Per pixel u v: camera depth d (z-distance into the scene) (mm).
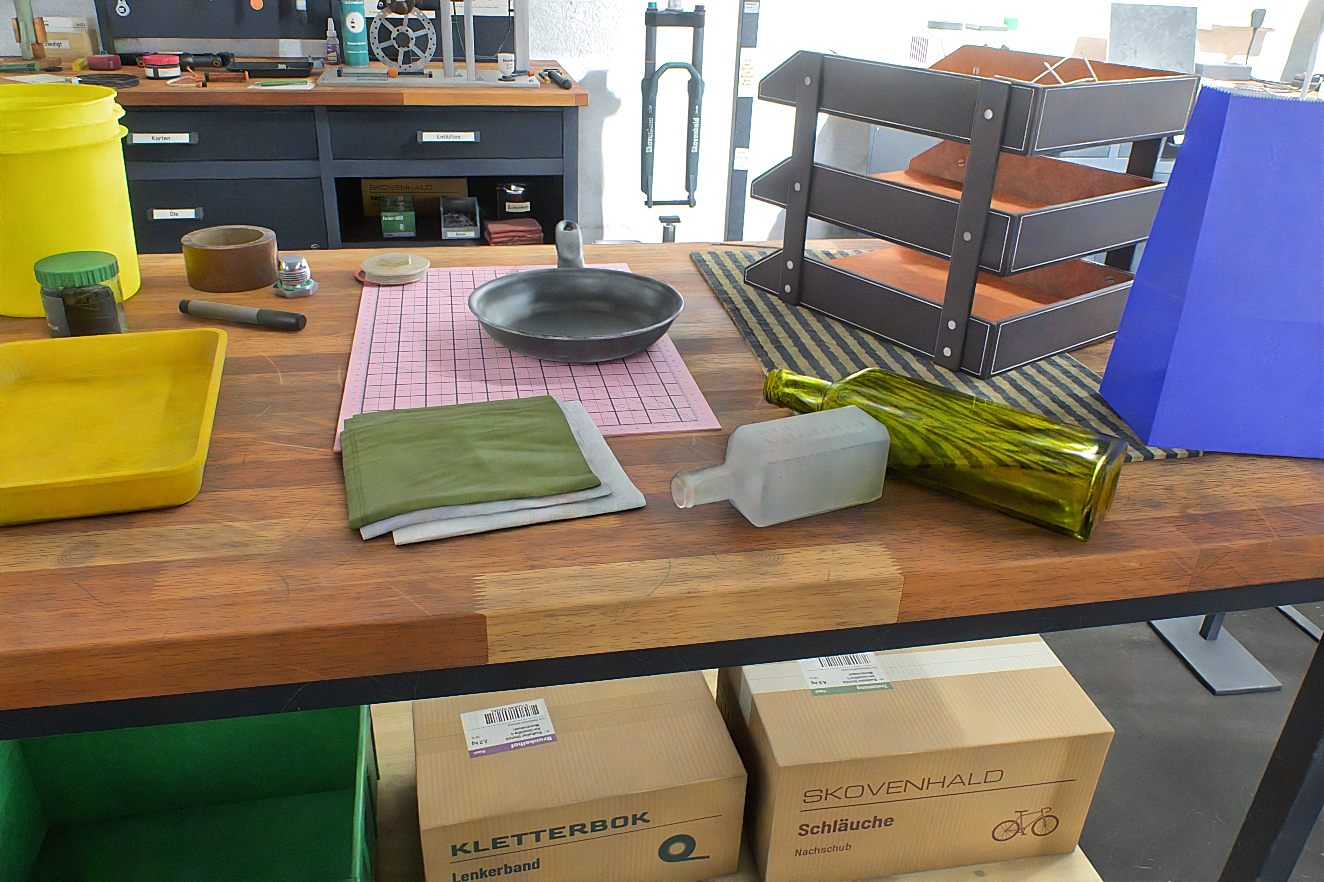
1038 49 3452
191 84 2387
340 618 573
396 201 2802
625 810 1091
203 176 2398
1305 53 3659
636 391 867
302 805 1242
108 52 2722
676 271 1187
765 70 3304
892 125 919
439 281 1113
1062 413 855
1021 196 1124
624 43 3161
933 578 642
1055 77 1056
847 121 3451
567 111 2502
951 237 898
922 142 2963
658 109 3294
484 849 1063
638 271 1181
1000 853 1204
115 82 2276
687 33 3180
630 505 688
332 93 2346
